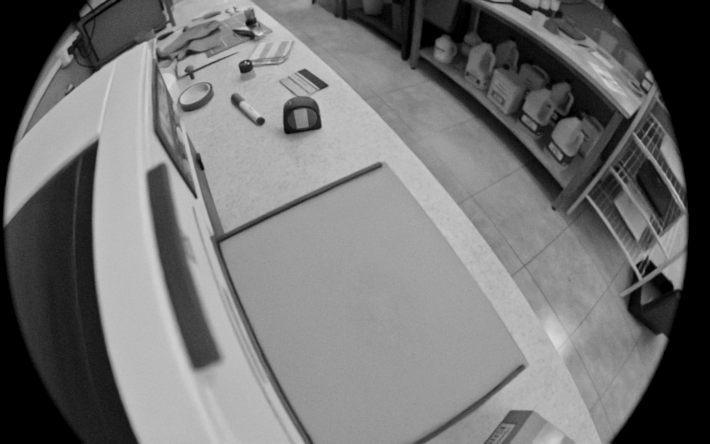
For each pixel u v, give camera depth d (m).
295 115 0.544
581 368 1.053
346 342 0.307
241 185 0.532
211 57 0.780
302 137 0.582
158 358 0.121
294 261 0.352
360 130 0.587
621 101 0.786
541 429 0.259
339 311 0.324
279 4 2.951
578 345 1.115
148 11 0.874
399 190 0.395
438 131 1.767
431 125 1.792
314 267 0.348
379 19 2.350
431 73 2.080
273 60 0.724
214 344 0.131
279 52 0.739
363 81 2.020
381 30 2.241
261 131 0.596
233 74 0.714
